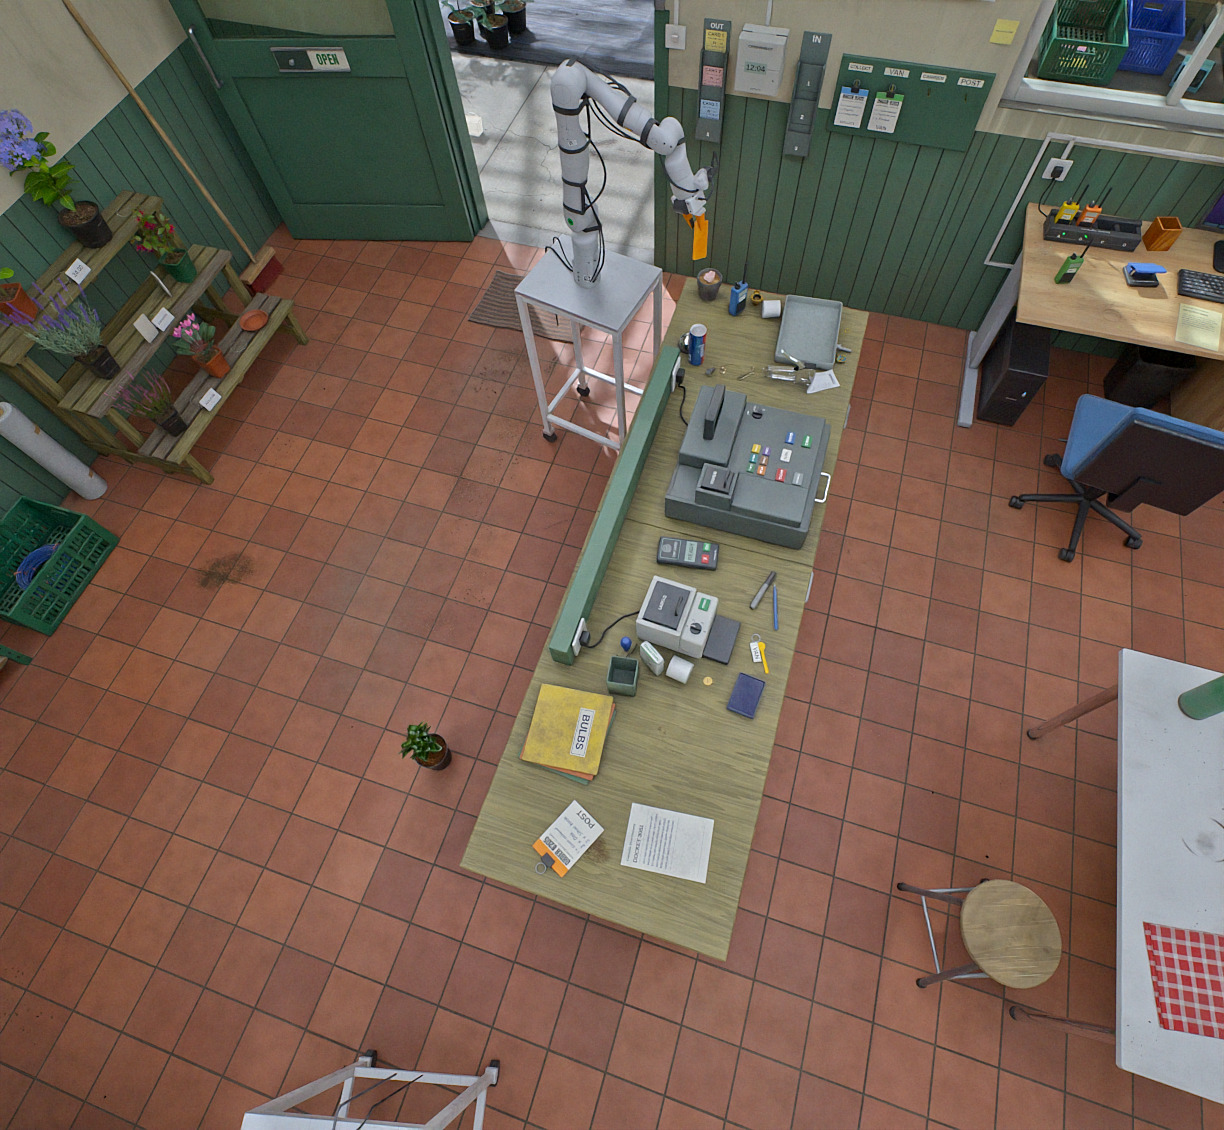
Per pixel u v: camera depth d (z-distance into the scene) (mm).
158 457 3227
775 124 3129
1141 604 2999
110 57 3076
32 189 2891
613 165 4460
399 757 2816
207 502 3405
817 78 2899
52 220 3071
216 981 2483
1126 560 3094
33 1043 2418
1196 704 2010
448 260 4117
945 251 3395
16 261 2976
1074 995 2374
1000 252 3315
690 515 2157
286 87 3459
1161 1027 1724
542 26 5225
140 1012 2448
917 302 3683
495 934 2519
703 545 2128
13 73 2794
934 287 3578
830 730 2804
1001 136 2894
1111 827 2606
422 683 2953
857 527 3216
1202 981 1761
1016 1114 2236
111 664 3042
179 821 2734
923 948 2452
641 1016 2391
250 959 2510
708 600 1946
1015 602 3023
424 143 3667
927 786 2695
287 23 3422
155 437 3281
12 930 2580
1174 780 1984
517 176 4444
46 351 3187
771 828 2647
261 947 2526
